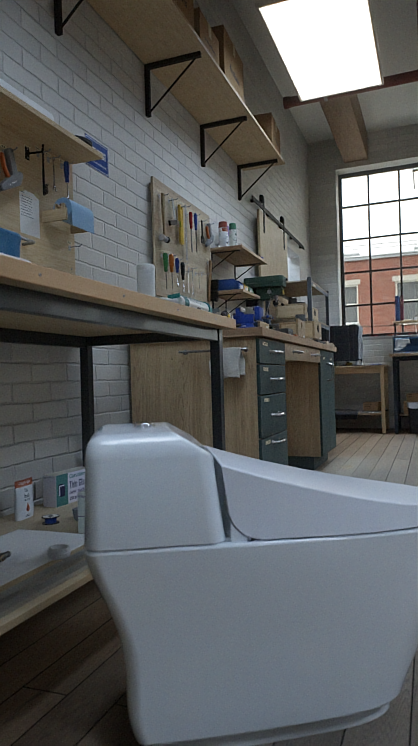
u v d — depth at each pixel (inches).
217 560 39.79
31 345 87.86
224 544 39.95
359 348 271.14
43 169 89.05
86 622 64.19
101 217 107.84
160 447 40.03
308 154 298.81
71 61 100.37
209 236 153.40
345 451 202.15
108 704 47.90
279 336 115.14
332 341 271.96
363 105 259.61
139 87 123.96
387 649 43.46
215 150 155.09
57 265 93.35
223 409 88.89
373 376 287.57
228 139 166.43
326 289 295.68
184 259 140.53
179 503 39.58
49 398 91.59
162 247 129.07
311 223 298.33
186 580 39.72
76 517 74.55
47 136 86.90
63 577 52.11
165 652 40.11
